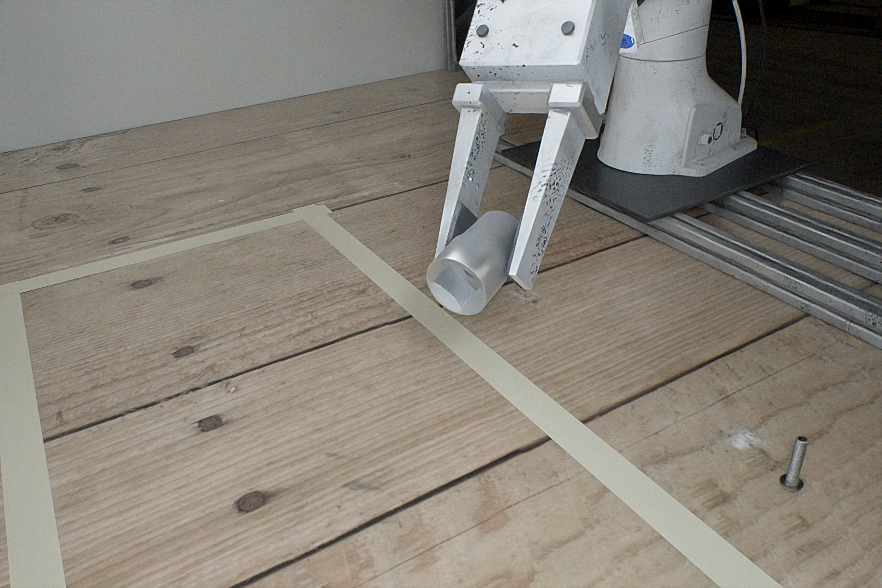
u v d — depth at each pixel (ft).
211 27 4.502
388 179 3.603
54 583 1.629
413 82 5.144
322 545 1.687
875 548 1.615
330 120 4.469
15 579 1.643
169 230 3.202
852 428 1.945
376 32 5.056
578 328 2.407
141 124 4.523
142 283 2.800
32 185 3.741
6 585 1.631
